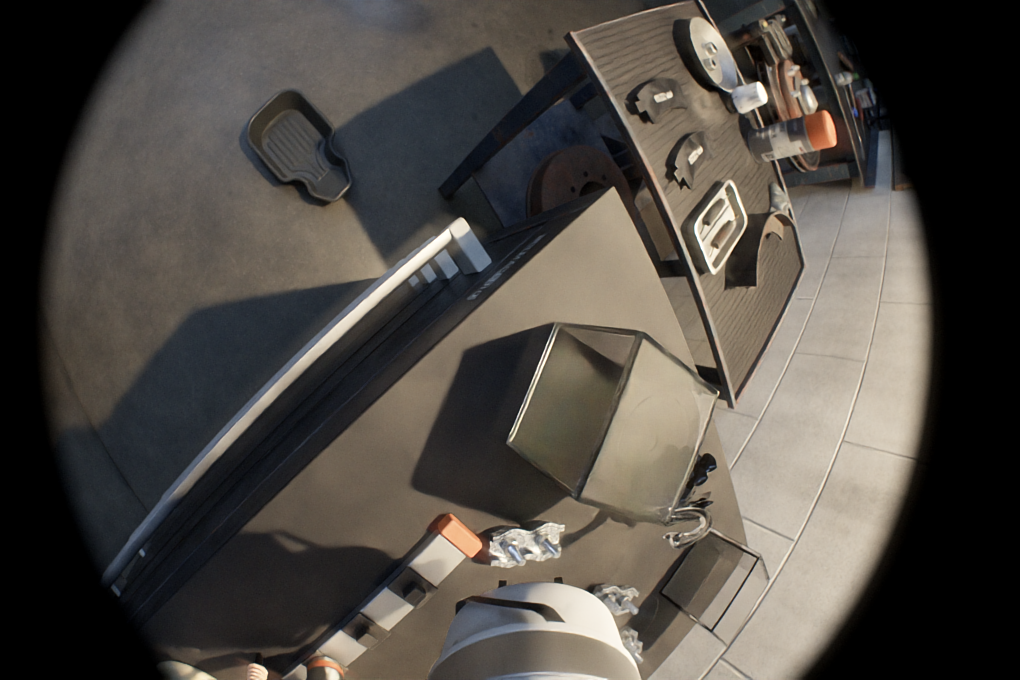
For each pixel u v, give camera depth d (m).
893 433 0.356
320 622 0.191
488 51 1.230
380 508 0.204
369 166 1.117
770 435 0.590
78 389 0.756
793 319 0.758
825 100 1.743
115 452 0.822
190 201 0.912
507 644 0.088
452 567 0.213
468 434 0.221
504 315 0.225
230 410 0.996
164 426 0.906
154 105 0.814
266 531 0.180
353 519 0.198
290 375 0.264
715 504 0.321
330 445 0.193
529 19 1.281
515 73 1.272
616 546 0.271
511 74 1.267
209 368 0.967
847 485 0.384
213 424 0.975
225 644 0.165
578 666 0.077
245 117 0.955
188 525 0.317
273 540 0.181
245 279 1.000
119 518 0.814
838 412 0.491
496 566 0.233
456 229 0.302
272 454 0.287
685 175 0.510
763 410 0.647
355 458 0.198
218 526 0.220
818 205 1.005
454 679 0.080
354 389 0.266
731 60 0.547
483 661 0.083
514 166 0.986
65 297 0.722
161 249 0.883
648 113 0.480
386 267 1.157
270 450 0.310
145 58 0.762
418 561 0.205
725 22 0.958
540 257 0.231
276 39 0.958
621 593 0.263
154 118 0.821
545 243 0.234
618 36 0.479
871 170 0.822
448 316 0.252
